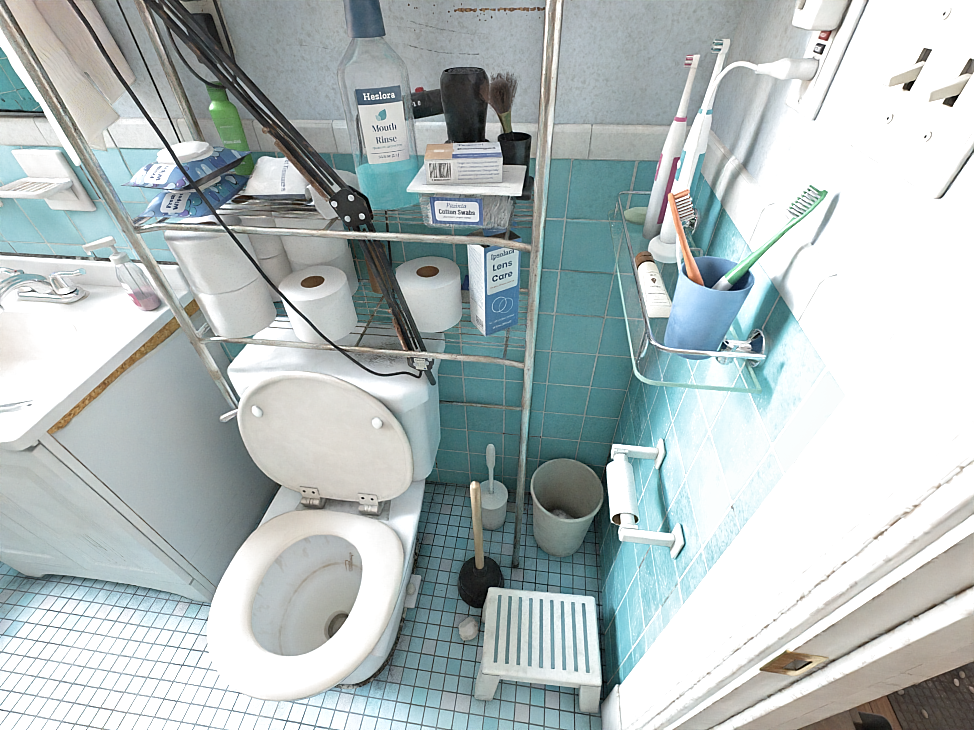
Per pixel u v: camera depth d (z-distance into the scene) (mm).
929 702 1050
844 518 315
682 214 386
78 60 724
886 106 326
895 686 405
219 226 662
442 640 1171
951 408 242
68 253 1064
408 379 863
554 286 943
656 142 729
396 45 696
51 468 802
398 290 721
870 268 336
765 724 509
